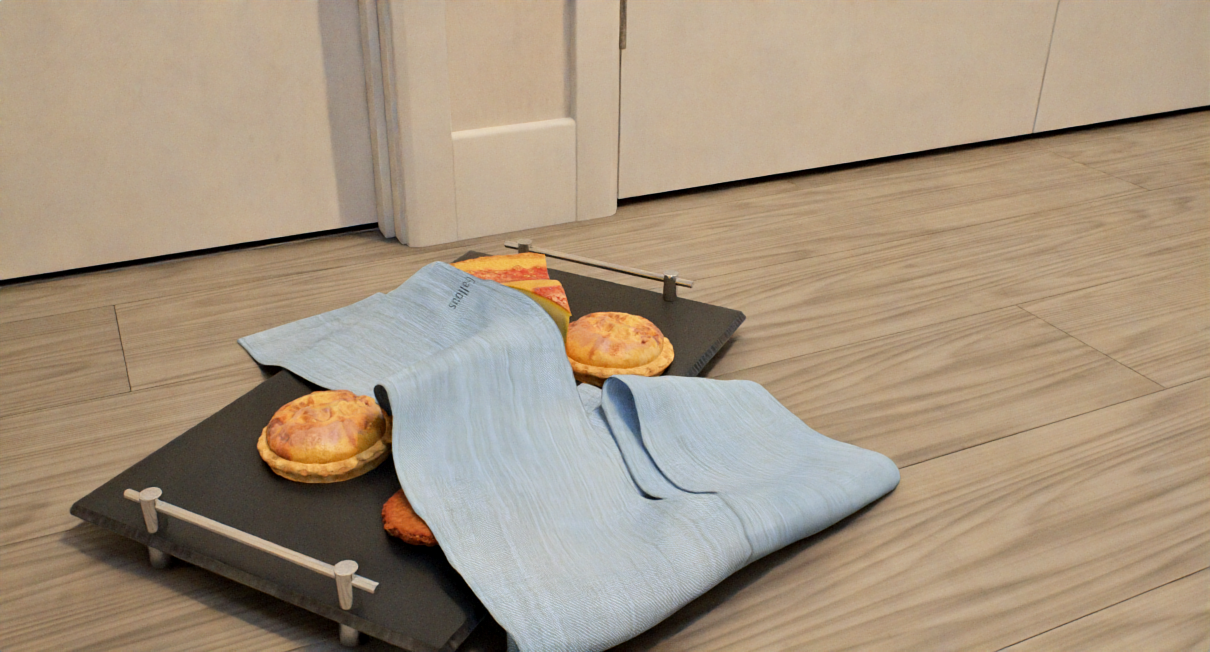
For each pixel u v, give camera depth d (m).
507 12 1.219
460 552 0.713
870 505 0.849
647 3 1.291
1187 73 1.754
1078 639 0.722
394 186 1.261
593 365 0.941
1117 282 1.218
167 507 0.746
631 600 0.689
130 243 1.206
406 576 0.722
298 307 1.136
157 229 1.212
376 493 0.803
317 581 0.717
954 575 0.777
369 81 1.222
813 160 1.499
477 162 1.265
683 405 0.895
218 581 0.761
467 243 1.289
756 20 1.365
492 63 1.237
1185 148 1.645
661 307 1.080
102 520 0.774
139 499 0.748
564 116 1.305
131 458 0.891
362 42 1.217
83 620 0.725
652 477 0.840
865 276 1.223
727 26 1.351
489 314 0.937
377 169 1.269
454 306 0.962
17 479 0.863
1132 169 1.557
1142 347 1.084
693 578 0.712
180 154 1.188
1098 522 0.834
